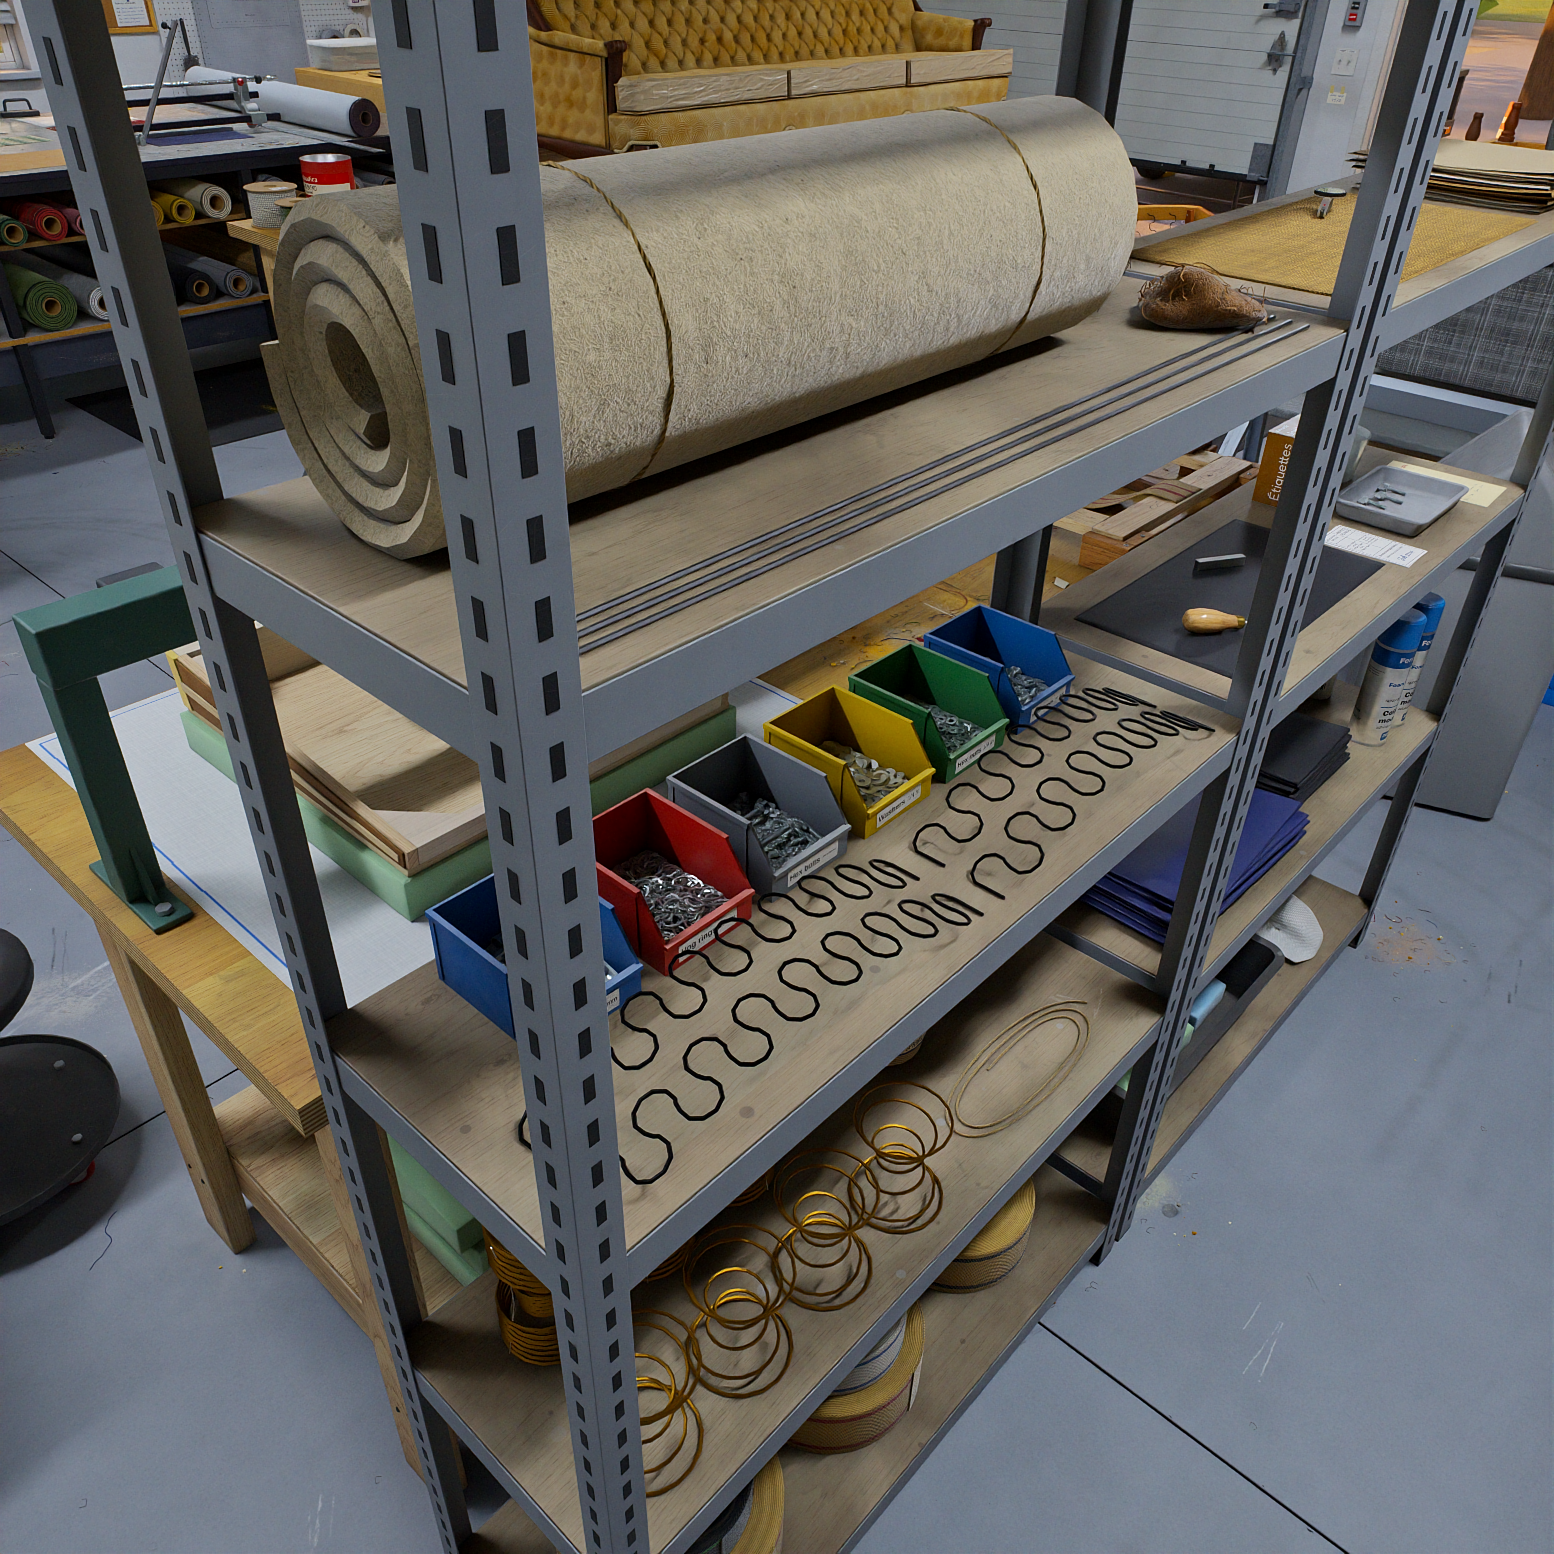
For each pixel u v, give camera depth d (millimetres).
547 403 514
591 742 618
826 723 1340
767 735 1263
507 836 626
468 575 549
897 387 944
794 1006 1041
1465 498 1990
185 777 1485
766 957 1088
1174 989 1628
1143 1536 1632
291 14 7058
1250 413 1065
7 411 5008
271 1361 1800
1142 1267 1954
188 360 735
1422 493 1989
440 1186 1614
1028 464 859
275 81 5497
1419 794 2960
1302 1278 1946
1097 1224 1899
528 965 672
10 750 1525
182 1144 1855
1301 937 2418
